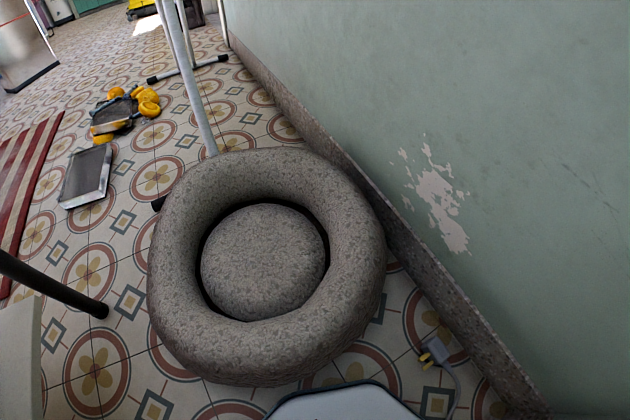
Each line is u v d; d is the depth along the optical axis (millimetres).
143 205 509
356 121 414
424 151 301
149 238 459
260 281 377
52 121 727
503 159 207
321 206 425
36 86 1011
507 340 266
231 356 242
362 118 395
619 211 123
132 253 434
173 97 803
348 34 333
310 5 381
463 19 182
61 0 2340
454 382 322
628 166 111
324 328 278
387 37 273
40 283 228
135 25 1643
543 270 199
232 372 238
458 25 190
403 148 336
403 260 440
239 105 761
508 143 197
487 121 208
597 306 151
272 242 421
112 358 308
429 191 320
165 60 1039
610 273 137
